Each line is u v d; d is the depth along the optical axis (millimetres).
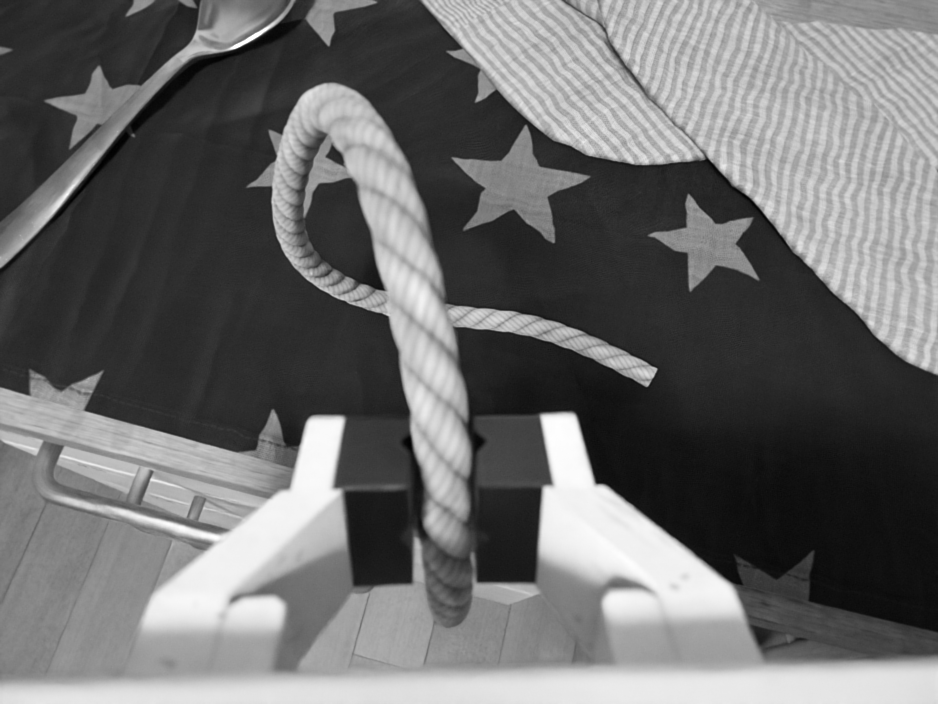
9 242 279
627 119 303
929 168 295
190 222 288
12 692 57
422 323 93
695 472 257
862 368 272
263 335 272
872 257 281
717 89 302
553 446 96
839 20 333
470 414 263
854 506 254
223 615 72
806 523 252
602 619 74
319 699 57
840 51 318
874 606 242
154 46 317
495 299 279
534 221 290
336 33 323
